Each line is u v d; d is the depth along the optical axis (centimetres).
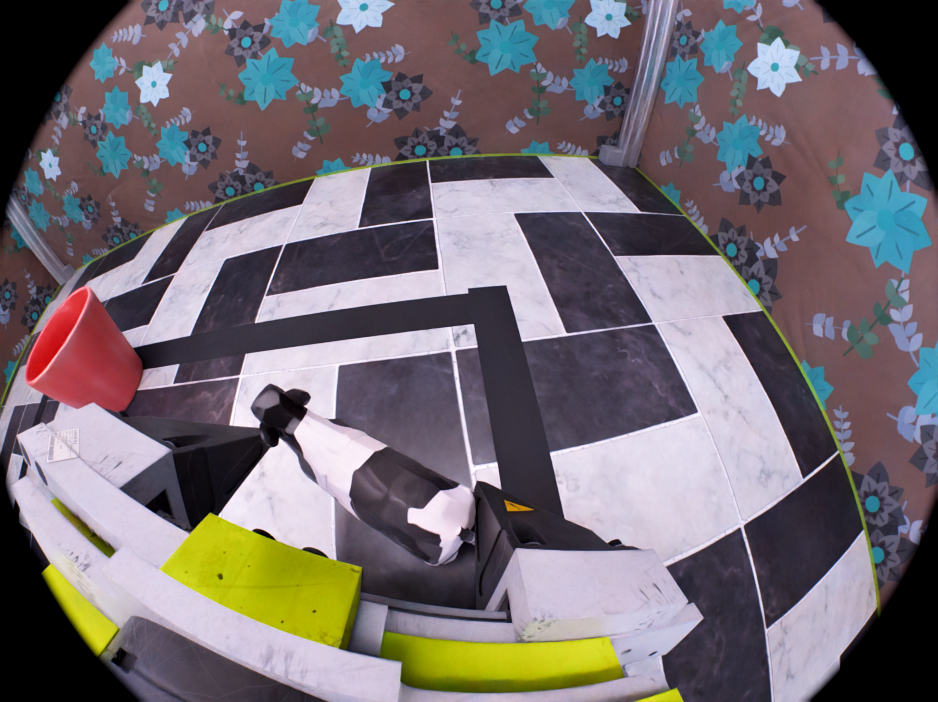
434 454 18.1
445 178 37.8
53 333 12.9
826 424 17.7
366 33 25.1
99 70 12.2
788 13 9.0
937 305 6.3
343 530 15.3
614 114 37.8
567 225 31.8
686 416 19.3
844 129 10.5
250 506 15.4
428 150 40.4
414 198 34.8
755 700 6.6
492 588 7.1
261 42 21.9
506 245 29.4
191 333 23.2
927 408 7.2
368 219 32.3
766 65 14.9
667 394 20.3
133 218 33.0
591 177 39.6
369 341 22.8
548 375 21.3
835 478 14.8
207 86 23.4
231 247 30.8
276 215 34.2
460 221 31.7
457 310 24.5
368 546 14.9
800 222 18.7
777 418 18.6
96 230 30.5
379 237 30.2
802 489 14.9
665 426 18.9
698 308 25.3
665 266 28.5
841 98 9.3
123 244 35.6
